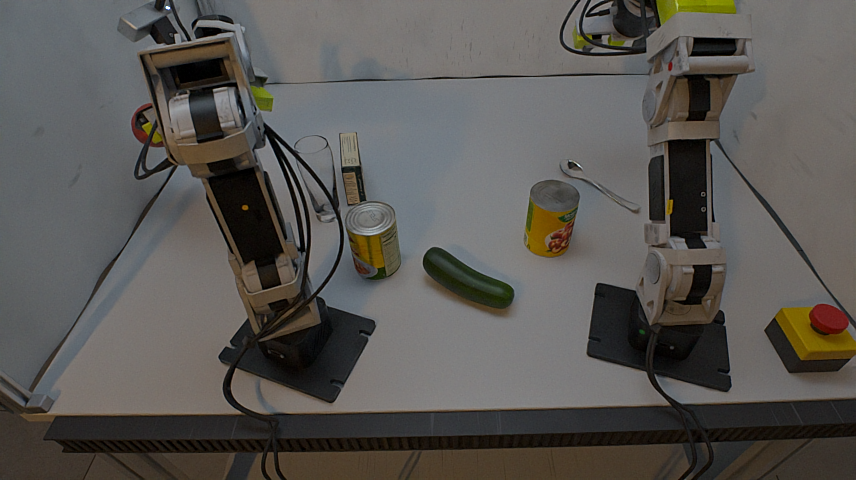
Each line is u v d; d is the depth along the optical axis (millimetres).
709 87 522
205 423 580
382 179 923
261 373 615
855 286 655
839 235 683
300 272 555
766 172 842
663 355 617
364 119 1087
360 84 1213
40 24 643
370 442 585
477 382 609
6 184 590
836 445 1342
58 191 671
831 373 603
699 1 504
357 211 706
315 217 847
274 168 958
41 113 641
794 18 756
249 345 566
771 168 829
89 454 1376
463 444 585
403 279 737
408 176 927
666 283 552
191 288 734
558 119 1067
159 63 413
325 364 622
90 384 618
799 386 592
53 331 654
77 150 709
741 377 603
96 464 1355
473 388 603
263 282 534
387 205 714
